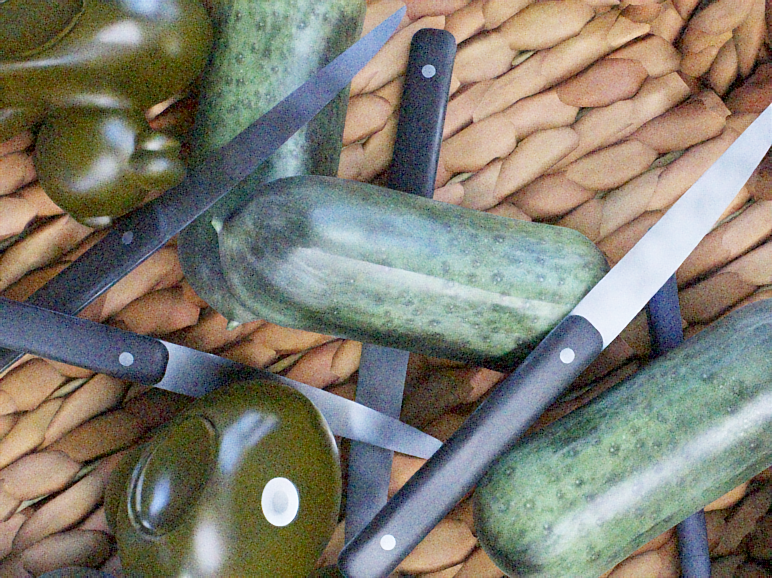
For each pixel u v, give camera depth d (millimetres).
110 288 712
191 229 669
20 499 698
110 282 676
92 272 677
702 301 708
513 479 638
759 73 693
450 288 642
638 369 705
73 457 701
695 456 639
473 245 648
